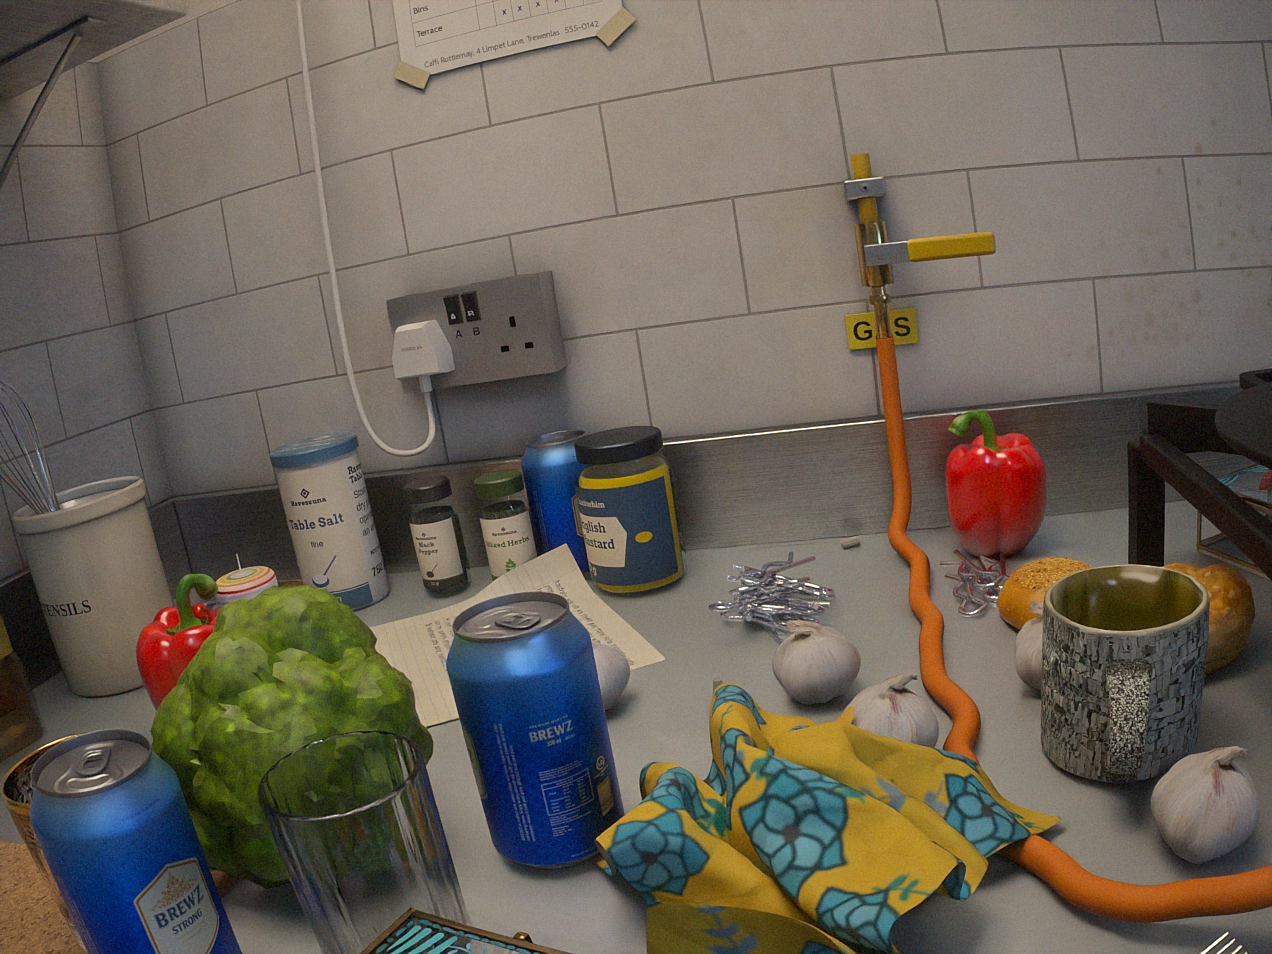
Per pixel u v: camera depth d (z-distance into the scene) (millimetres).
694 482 829
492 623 415
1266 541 368
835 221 757
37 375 788
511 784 400
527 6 758
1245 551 395
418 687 645
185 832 325
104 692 692
